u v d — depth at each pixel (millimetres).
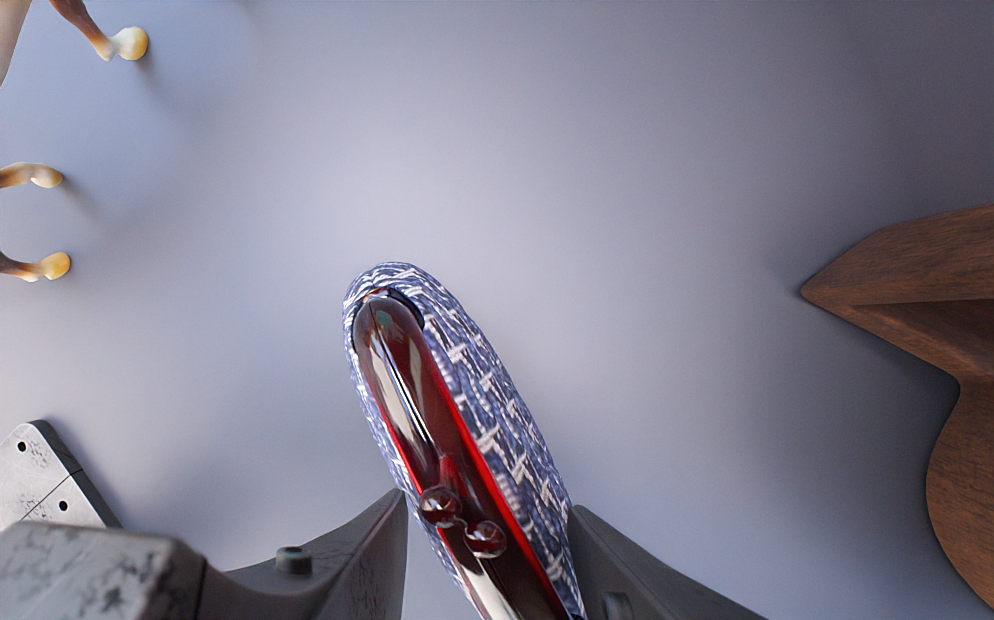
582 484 189
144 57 234
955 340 146
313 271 215
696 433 176
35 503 277
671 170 171
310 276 216
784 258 164
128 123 241
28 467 276
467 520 101
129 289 251
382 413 116
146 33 232
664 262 174
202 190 231
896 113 154
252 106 218
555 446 190
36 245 270
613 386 182
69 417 275
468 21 186
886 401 161
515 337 190
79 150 253
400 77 196
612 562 90
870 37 155
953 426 152
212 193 229
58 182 254
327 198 210
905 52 153
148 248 245
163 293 244
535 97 181
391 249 203
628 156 174
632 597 82
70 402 274
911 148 154
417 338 115
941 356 149
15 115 264
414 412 110
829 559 169
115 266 253
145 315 250
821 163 160
